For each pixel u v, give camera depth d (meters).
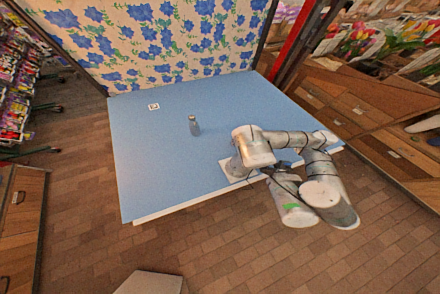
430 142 1.166
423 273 1.104
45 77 2.260
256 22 1.067
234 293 1.029
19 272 0.960
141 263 1.116
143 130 1.012
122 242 1.190
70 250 1.155
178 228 1.252
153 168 0.848
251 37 1.167
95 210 1.325
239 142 0.505
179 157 0.893
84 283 1.047
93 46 0.871
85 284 1.045
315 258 1.148
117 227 1.250
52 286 1.036
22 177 1.245
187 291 1.031
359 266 1.125
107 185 1.459
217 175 0.829
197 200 0.751
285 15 2.131
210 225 1.271
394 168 1.386
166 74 1.223
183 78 1.323
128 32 0.864
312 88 1.734
